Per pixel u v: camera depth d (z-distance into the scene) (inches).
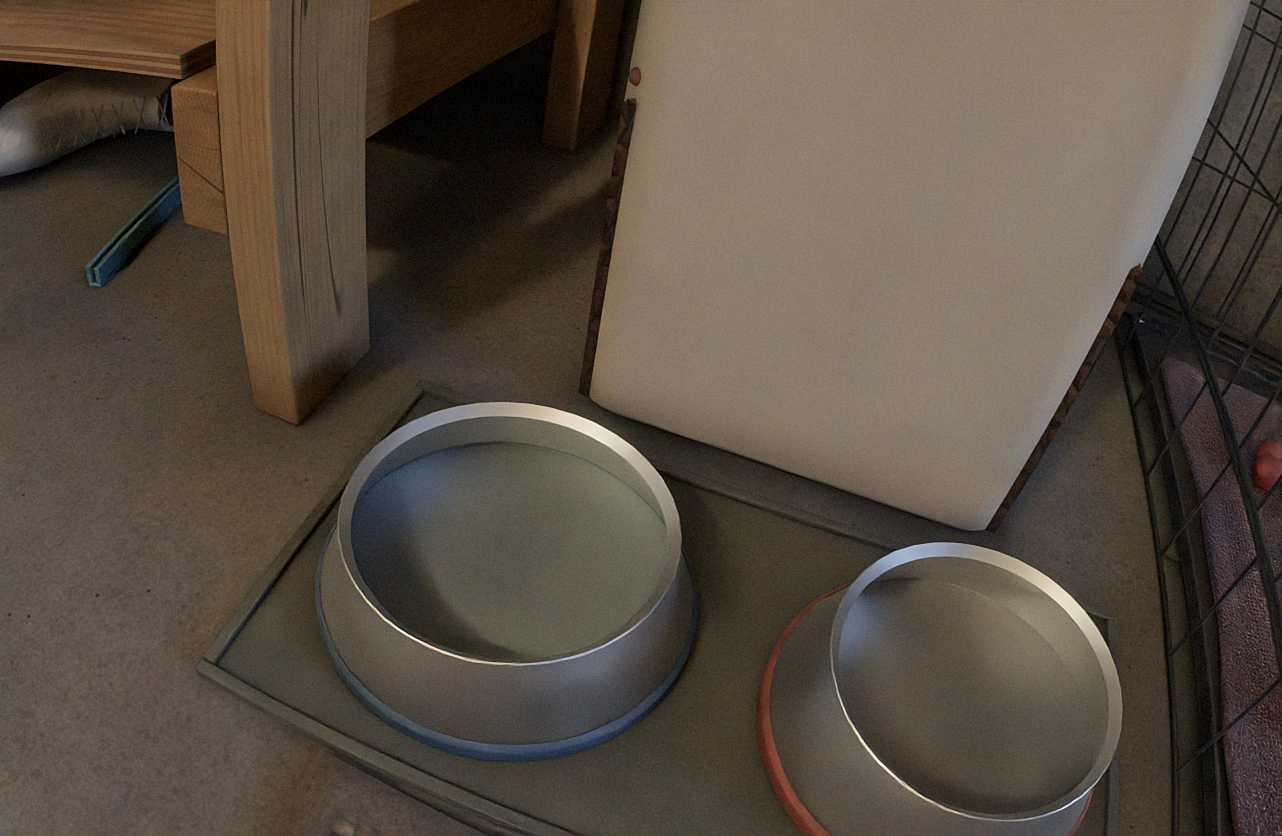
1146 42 11.98
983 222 15.36
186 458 18.55
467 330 23.82
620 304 19.29
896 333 17.52
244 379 20.88
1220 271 31.47
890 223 16.04
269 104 14.32
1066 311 15.86
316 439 19.81
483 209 28.93
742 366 19.29
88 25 16.20
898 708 16.16
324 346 19.96
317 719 14.41
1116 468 24.17
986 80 13.61
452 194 29.45
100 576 15.58
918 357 17.70
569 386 22.75
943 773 15.10
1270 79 25.37
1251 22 24.30
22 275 22.56
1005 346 16.83
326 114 16.32
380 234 26.87
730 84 15.27
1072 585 20.20
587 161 32.92
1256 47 24.84
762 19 14.25
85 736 12.83
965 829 12.80
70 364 20.04
